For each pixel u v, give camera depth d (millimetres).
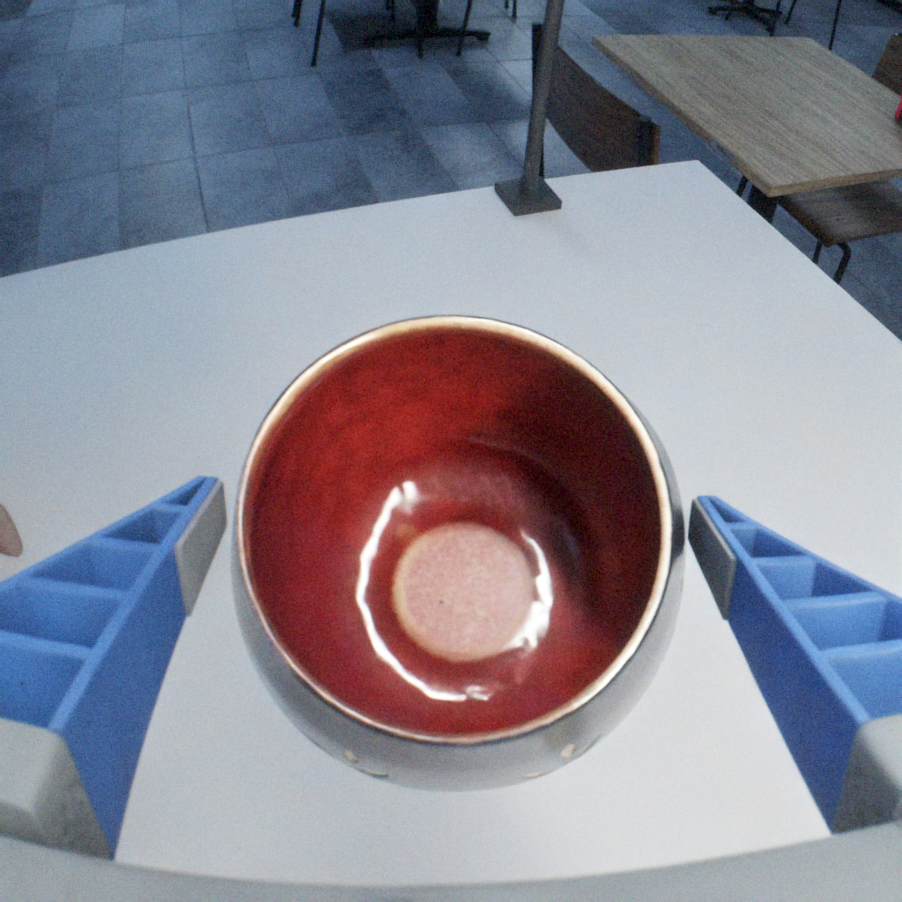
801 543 614
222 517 115
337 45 2901
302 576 152
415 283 699
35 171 1681
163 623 85
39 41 2176
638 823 399
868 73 4635
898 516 671
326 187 2155
